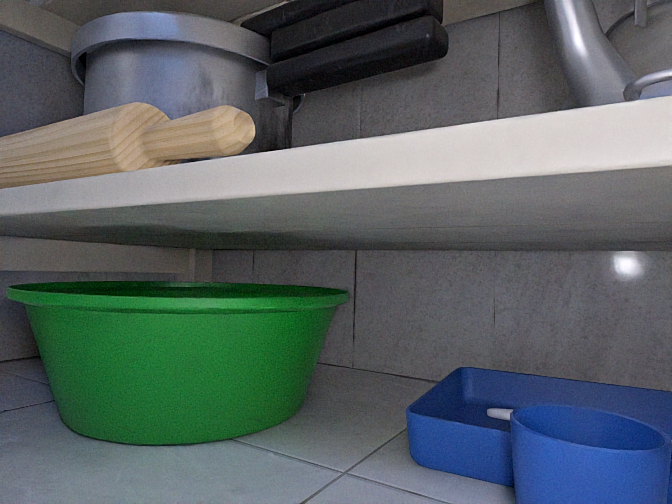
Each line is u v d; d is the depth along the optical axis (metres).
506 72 0.582
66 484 0.296
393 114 0.661
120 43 0.418
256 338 0.362
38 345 0.383
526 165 0.132
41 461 0.328
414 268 0.633
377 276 0.662
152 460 0.336
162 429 0.355
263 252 0.775
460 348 0.595
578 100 0.262
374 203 0.195
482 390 0.498
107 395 0.349
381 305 0.656
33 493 0.283
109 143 0.255
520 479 0.223
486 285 0.582
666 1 0.279
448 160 0.144
